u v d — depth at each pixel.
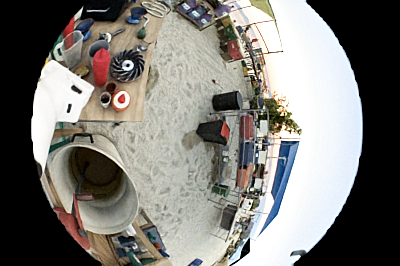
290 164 3.635
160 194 1.212
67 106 0.070
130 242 0.433
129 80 0.321
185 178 1.591
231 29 2.309
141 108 0.391
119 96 0.267
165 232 1.144
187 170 1.630
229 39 2.645
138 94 0.377
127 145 0.945
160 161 1.261
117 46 0.259
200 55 1.912
